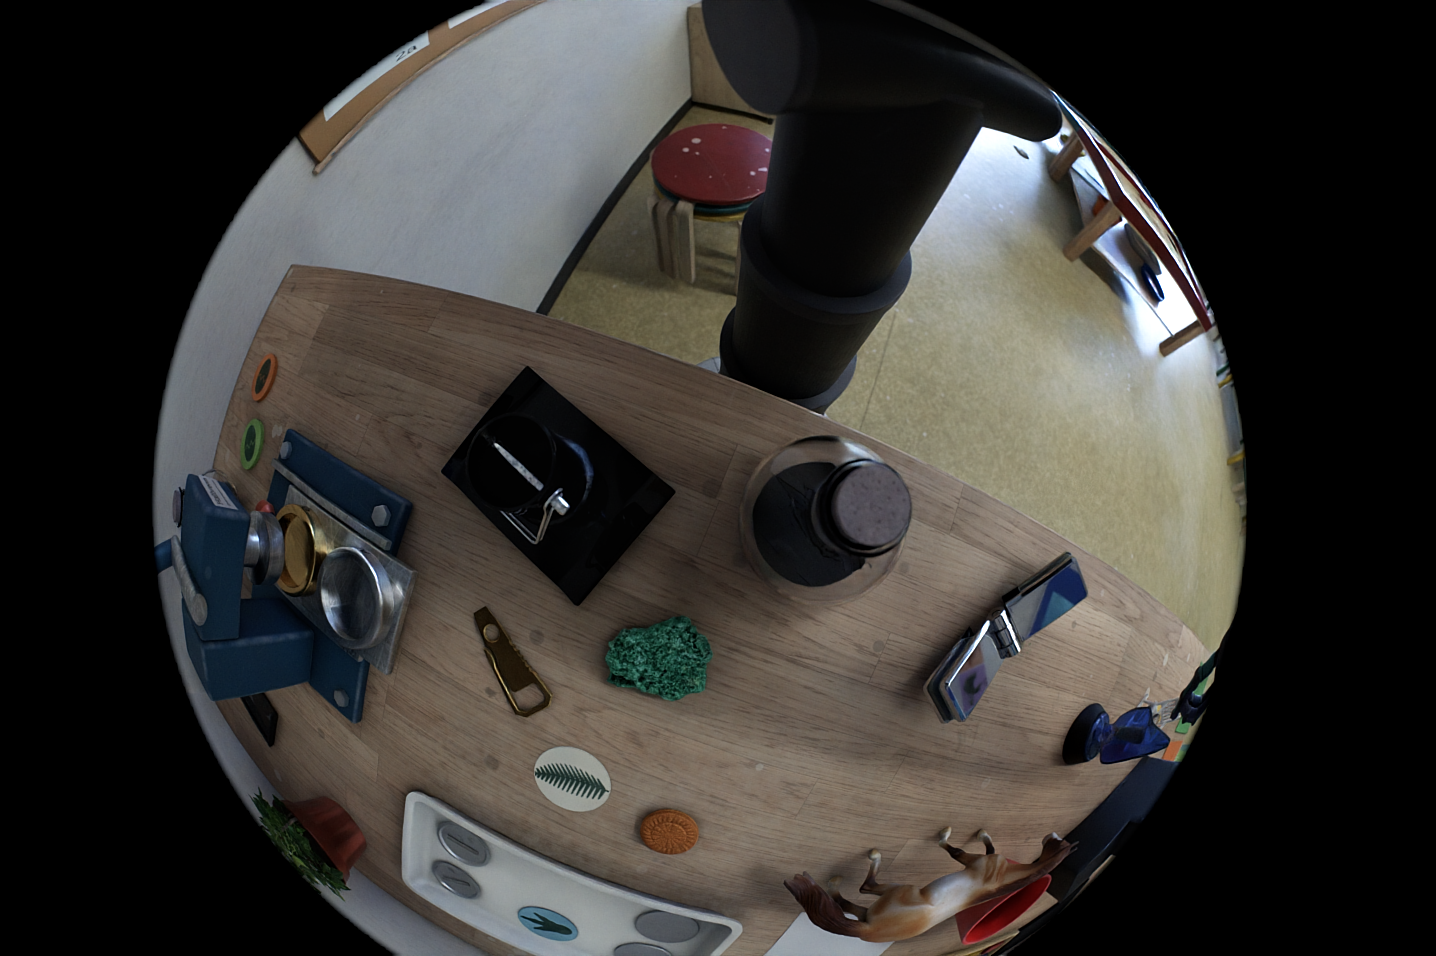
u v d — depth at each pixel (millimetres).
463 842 329
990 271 1330
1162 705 280
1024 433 1274
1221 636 1129
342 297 389
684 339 1310
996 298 1319
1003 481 1261
